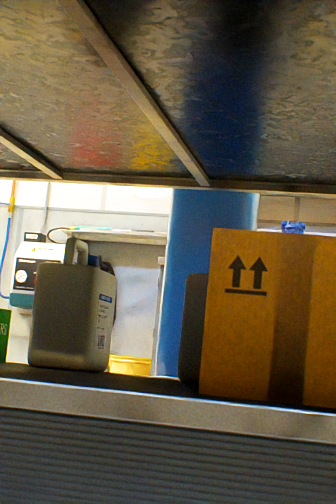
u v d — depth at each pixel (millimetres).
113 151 1923
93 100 1552
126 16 1156
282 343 1108
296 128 1604
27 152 1963
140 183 2158
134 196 5342
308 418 901
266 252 1128
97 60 1340
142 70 1366
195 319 1730
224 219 2630
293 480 902
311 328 1105
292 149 1756
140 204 5329
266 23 1134
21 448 968
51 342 1790
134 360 4791
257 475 911
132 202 5342
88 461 951
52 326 1794
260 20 1126
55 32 1239
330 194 2056
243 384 1109
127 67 1329
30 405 967
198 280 1741
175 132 1692
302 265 1118
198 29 1177
